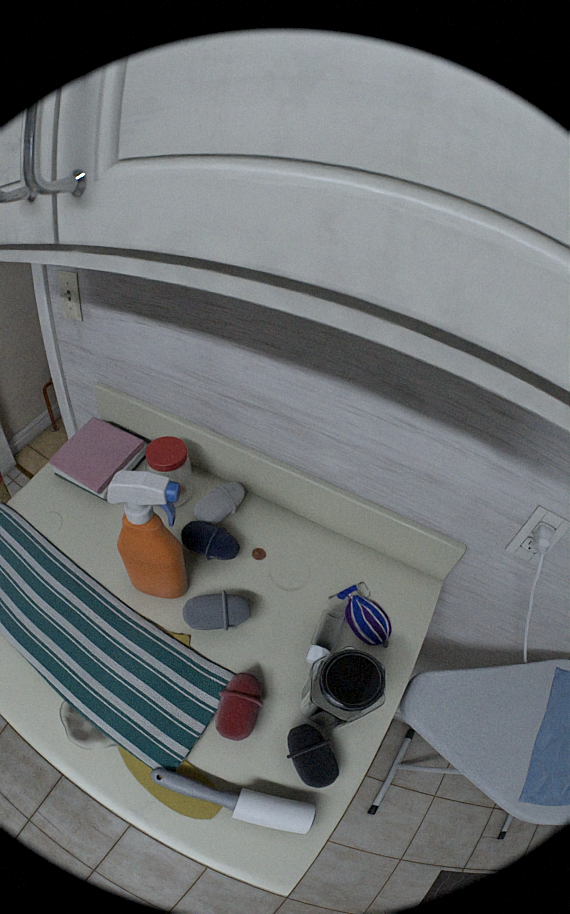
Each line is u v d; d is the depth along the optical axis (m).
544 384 0.157
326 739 0.507
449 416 0.524
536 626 0.685
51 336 0.813
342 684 0.460
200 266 0.205
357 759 0.485
